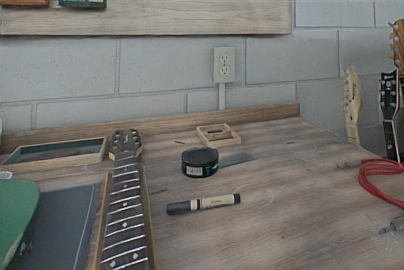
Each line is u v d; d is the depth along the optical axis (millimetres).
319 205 493
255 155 692
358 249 395
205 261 374
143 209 445
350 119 942
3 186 465
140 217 398
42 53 765
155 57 872
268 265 368
